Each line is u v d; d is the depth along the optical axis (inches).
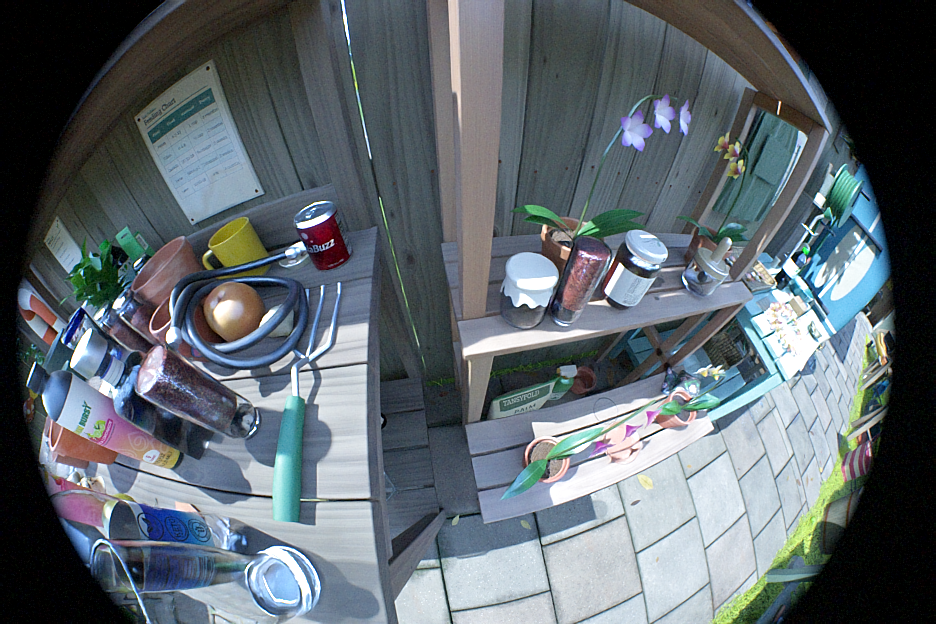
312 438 8.37
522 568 27.27
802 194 14.09
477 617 22.76
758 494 24.23
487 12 3.54
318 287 13.22
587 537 28.98
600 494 32.87
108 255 7.13
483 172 7.82
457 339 30.90
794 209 16.74
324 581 5.28
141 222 11.03
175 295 7.62
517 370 46.74
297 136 11.96
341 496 7.18
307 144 12.61
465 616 22.94
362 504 7.05
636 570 23.83
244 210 14.78
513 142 15.13
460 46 4.38
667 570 22.22
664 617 16.58
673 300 15.00
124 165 6.86
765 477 25.69
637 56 8.95
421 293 26.48
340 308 12.19
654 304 14.80
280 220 14.73
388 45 8.79
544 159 16.32
